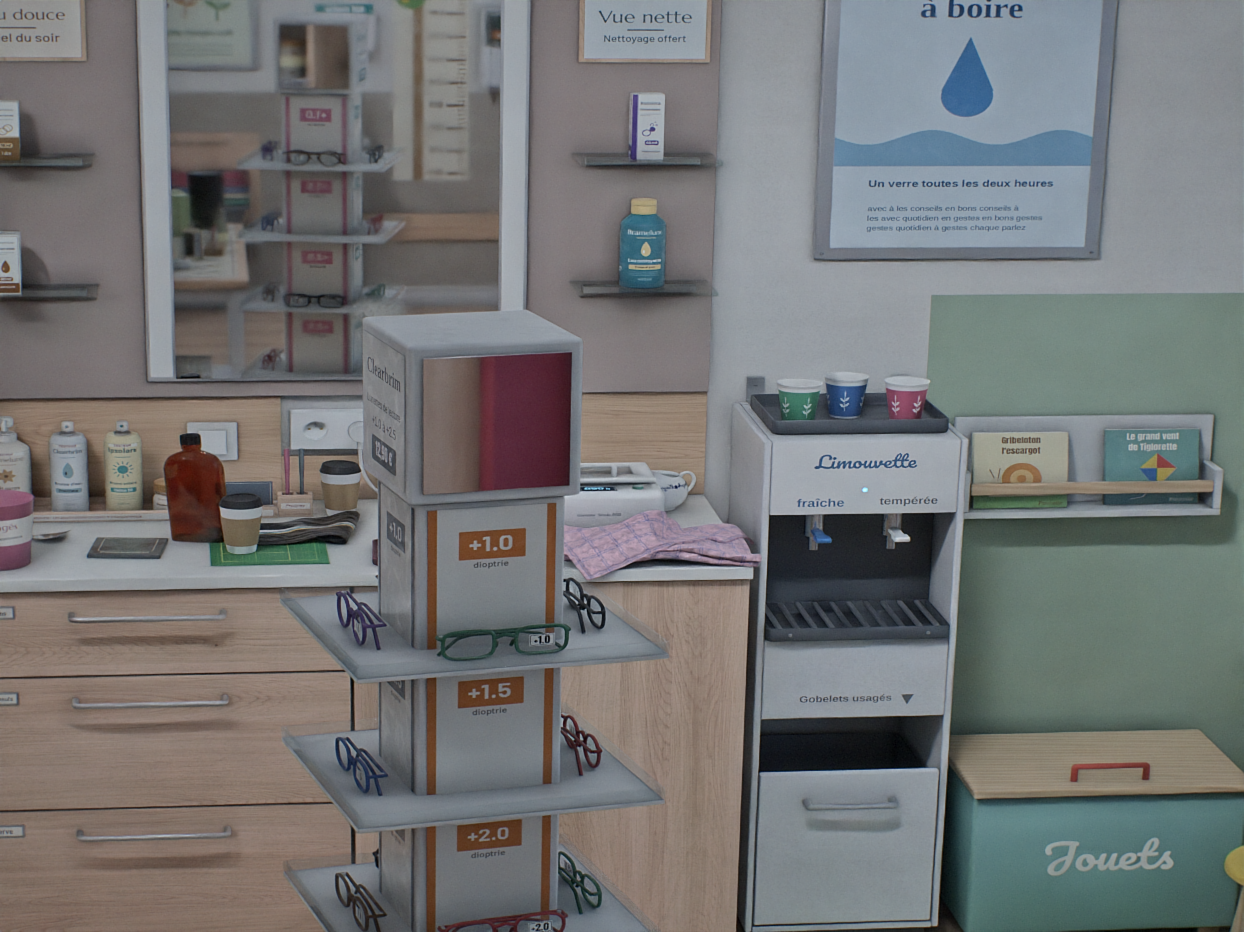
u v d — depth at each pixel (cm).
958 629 538.3
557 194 501.6
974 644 539.7
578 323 509.3
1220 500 527.1
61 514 497.5
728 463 523.1
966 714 544.0
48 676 471.3
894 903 517.8
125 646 470.0
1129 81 509.1
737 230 509.6
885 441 490.3
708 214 505.7
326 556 478.2
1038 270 518.2
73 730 473.6
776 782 507.7
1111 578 538.6
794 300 514.8
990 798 513.1
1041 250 515.6
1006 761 526.3
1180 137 513.3
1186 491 525.7
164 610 468.8
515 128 495.8
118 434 498.8
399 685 317.6
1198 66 509.6
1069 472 529.7
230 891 485.7
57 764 475.1
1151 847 519.6
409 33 488.9
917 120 505.5
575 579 325.5
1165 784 515.5
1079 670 543.7
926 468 492.6
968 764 524.4
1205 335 525.5
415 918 320.6
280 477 513.3
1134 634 542.7
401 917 325.6
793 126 504.9
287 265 499.0
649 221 495.7
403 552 311.3
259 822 482.4
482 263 502.8
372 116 492.6
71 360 501.2
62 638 468.4
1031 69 504.9
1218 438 532.1
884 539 511.9
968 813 516.8
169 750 476.6
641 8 492.4
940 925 532.1
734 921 498.1
